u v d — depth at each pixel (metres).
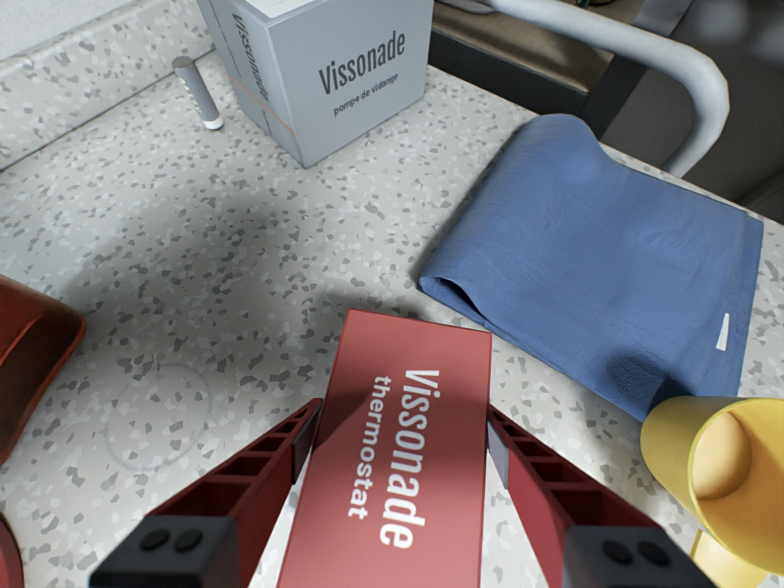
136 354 0.188
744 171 0.832
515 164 0.221
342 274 0.213
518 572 0.147
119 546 0.060
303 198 0.240
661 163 0.933
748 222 0.231
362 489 0.109
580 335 0.187
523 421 0.175
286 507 0.157
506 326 0.189
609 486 0.162
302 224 0.230
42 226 0.227
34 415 0.174
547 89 0.382
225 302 0.203
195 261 0.216
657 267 0.209
